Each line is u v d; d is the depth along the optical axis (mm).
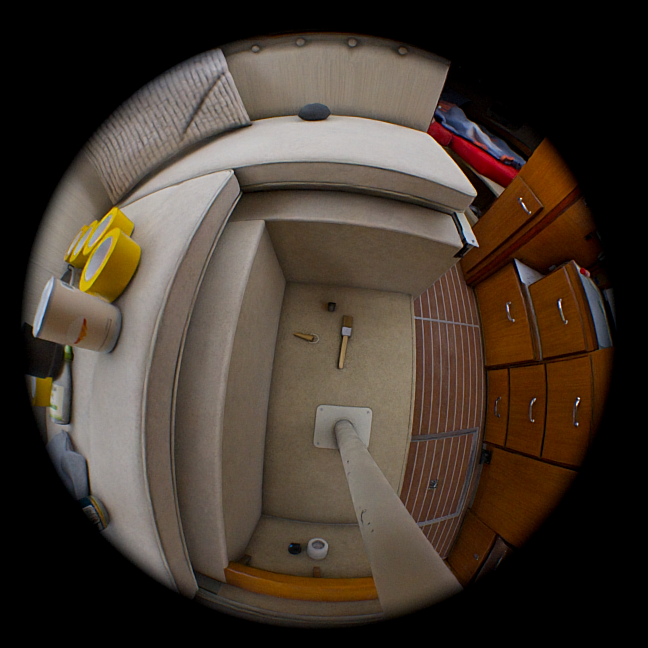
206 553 161
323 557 270
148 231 209
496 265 658
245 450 356
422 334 841
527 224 399
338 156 252
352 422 527
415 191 285
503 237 552
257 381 442
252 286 364
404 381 566
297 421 538
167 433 178
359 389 563
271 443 518
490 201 889
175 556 94
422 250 400
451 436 694
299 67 199
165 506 129
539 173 237
